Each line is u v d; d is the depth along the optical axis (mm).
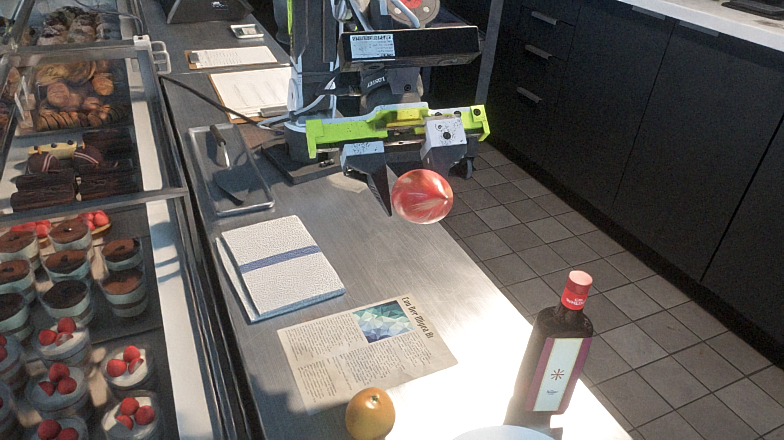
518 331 650
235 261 718
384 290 699
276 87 1264
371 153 511
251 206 826
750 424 1494
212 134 1042
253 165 942
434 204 452
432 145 523
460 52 469
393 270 734
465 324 655
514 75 2533
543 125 2414
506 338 639
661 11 1733
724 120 1644
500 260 2053
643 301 1900
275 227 781
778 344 1700
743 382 1617
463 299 692
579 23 2101
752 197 1610
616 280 1988
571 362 502
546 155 2435
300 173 910
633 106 1943
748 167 1604
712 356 1699
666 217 1907
